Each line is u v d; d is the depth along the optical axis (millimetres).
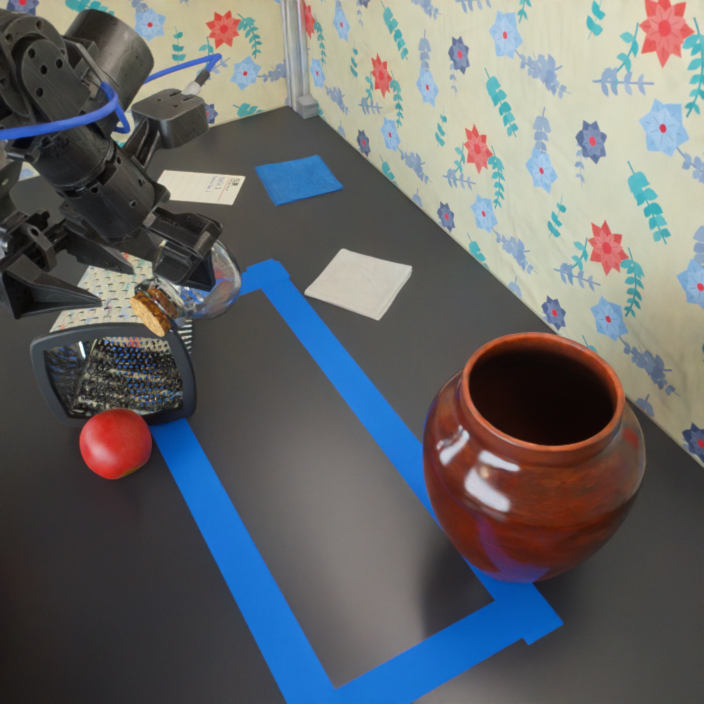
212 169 1230
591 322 889
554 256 905
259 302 1006
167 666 676
